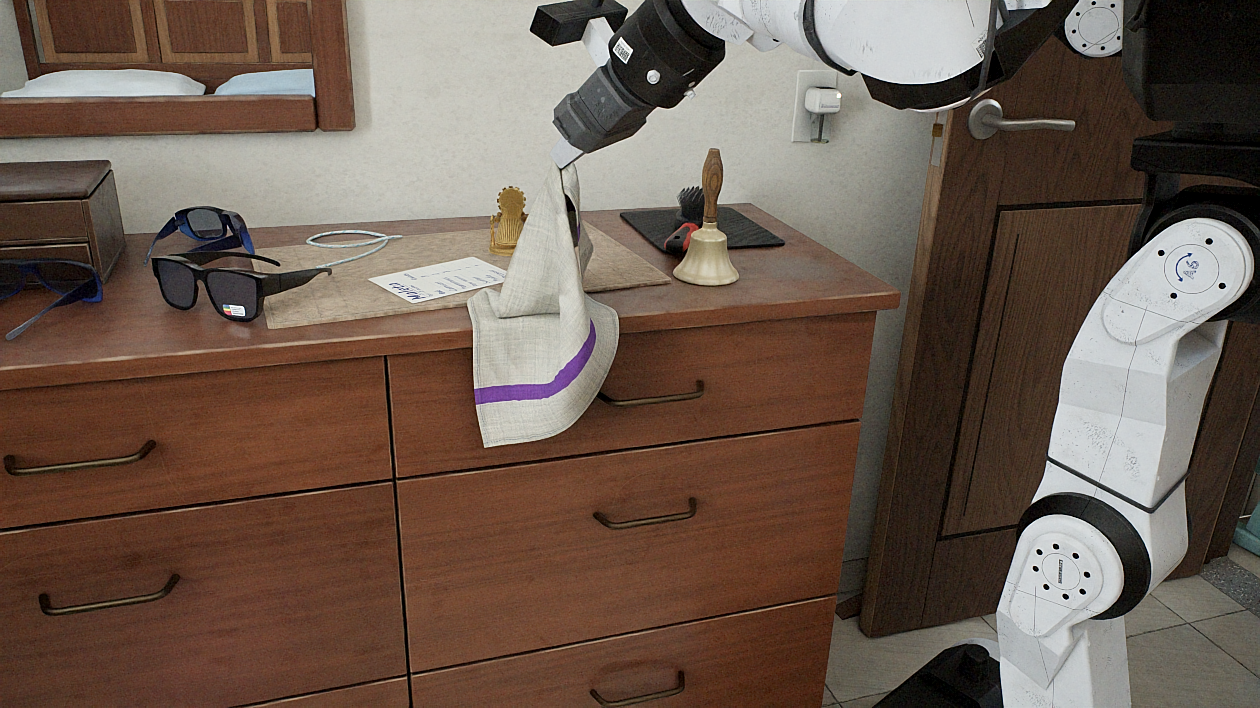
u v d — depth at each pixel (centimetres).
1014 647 112.2
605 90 88.7
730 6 75.0
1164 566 102.0
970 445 173.7
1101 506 100.9
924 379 164.6
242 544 104.6
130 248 122.7
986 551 185.4
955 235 155.2
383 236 129.3
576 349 99.0
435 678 119.5
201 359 93.8
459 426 107.4
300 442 102.2
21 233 105.1
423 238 129.7
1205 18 79.1
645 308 108.5
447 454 108.2
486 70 137.3
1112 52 112.6
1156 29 82.1
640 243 132.3
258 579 106.8
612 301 110.3
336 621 112.0
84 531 98.6
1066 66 149.3
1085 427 101.3
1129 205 163.5
